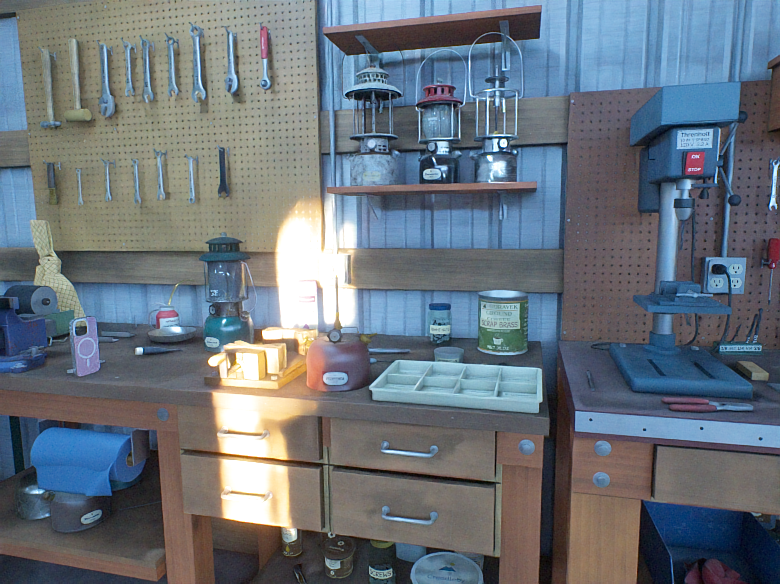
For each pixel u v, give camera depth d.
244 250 1.940
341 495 1.234
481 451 1.139
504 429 1.099
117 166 2.022
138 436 1.375
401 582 1.721
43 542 1.517
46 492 1.573
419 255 1.808
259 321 2.031
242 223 1.928
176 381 1.346
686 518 1.445
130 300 2.164
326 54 1.833
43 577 2.006
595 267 1.656
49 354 1.636
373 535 1.228
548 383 1.798
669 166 1.201
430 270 1.806
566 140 1.649
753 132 1.508
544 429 1.079
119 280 2.114
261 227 1.912
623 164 1.599
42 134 2.085
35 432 2.374
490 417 1.103
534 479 1.177
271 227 1.902
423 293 1.873
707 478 1.060
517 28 1.538
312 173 1.839
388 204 1.850
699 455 1.058
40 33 2.027
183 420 1.313
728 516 1.424
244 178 1.903
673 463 1.072
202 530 1.467
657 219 1.596
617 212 1.620
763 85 1.486
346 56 1.817
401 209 1.841
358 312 1.930
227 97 1.877
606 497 1.133
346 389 1.254
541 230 1.741
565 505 1.709
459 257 1.776
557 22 1.645
